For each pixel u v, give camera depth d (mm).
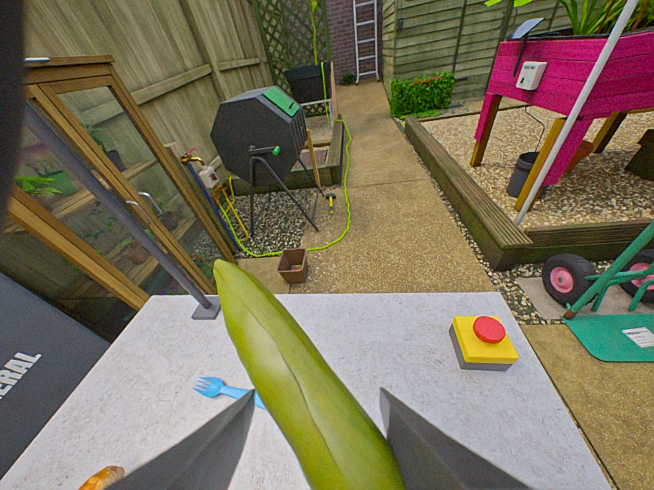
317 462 80
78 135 781
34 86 681
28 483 337
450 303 451
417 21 3617
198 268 1303
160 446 347
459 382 350
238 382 400
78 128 783
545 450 282
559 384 879
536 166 1315
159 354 465
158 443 350
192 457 61
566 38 1099
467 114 3182
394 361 387
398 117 4137
